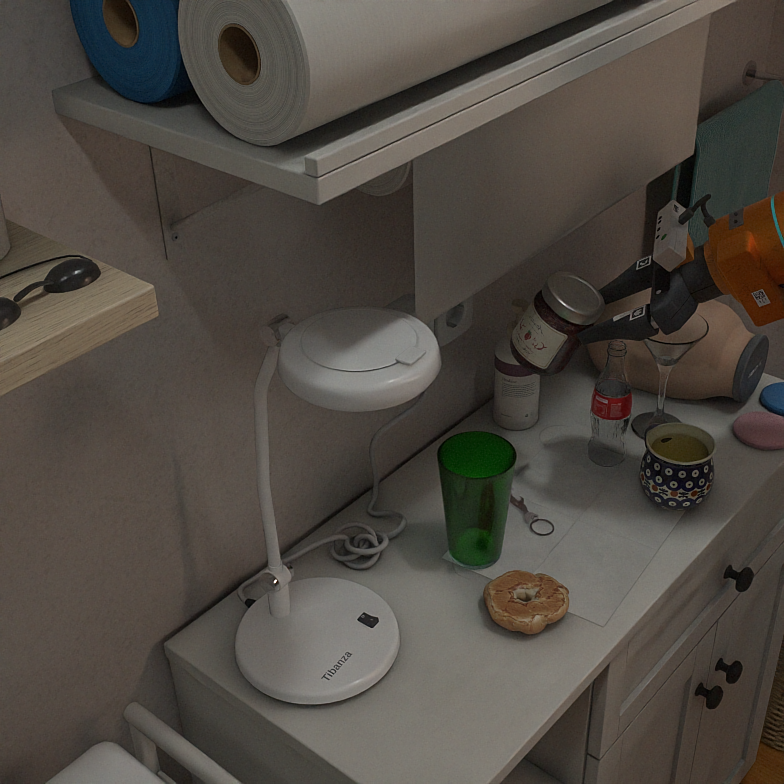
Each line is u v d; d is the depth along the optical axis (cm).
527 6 91.7
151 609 125.1
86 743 124.5
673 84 143.4
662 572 133.7
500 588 128.2
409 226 137.3
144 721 118.8
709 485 139.4
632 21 101.4
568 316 129.4
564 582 132.6
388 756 113.0
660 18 105.3
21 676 113.5
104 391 109.0
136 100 89.7
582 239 171.7
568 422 159.1
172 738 116.8
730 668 159.3
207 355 118.1
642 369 161.0
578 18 105.8
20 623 111.0
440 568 135.3
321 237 125.6
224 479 127.1
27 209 95.5
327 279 128.8
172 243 108.8
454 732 115.3
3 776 116.4
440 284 118.7
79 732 123.0
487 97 88.6
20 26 89.3
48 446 106.0
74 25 92.9
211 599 132.7
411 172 109.5
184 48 82.2
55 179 96.6
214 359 119.2
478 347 159.3
